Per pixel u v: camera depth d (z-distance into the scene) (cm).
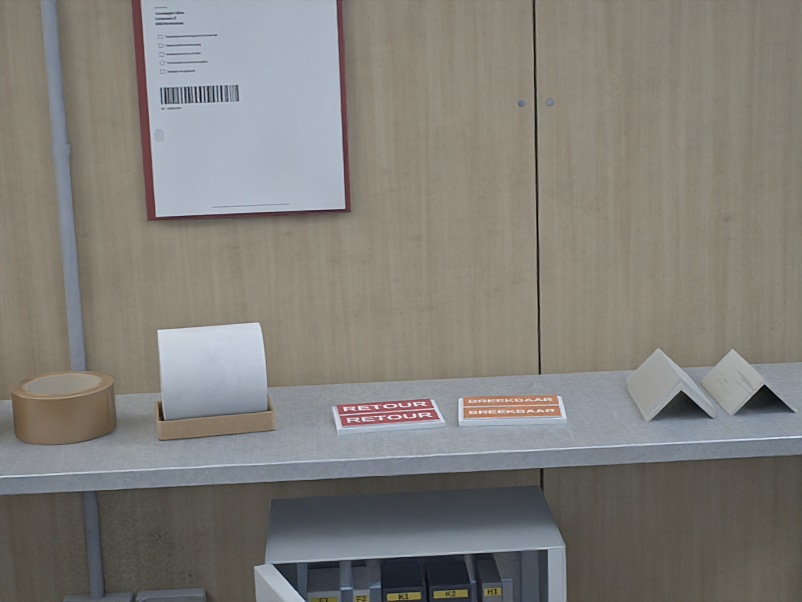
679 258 169.8
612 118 166.0
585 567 177.1
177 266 167.0
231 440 149.2
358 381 170.9
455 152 165.9
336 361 170.3
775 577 178.7
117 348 168.6
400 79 163.9
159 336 150.1
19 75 161.7
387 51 163.2
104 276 166.8
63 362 168.6
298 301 168.6
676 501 176.0
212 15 160.0
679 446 143.8
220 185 163.9
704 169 167.8
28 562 173.4
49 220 165.2
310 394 164.4
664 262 169.8
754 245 169.9
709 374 162.5
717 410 153.4
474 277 169.0
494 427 150.4
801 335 172.4
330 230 167.0
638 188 167.8
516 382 166.2
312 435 149.9
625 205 168.2
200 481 142.1
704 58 165.1
